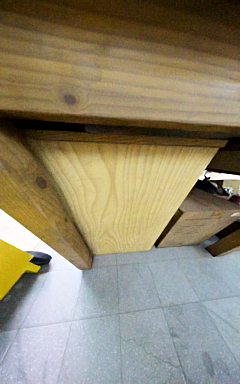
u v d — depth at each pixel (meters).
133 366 0.288
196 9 0.066
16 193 0.145
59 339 0.327
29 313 0.377
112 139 0.168
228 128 0.124
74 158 0.189
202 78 0.088
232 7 0.067
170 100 0.097
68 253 0.334
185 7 0.065
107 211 0.313
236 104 0.104
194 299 0.427
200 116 0.108
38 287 0.450
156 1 0.063
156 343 0.325
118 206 0.301
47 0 0.060
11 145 0.128
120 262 0.565
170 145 0.190
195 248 0.665
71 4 0.061
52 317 0.370
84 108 0.095
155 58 0.078
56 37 0.069
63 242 0.273
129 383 0.267
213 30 0.072
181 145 0.188
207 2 0.065
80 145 0.175
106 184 0.239
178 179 0.249
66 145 0.173
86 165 0.201
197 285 0.474
